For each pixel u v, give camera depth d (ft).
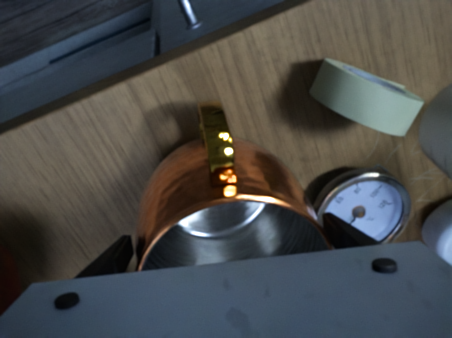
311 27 0.774
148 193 0.705
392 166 0.935
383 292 0.319
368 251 0.394
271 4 1.014
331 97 0.693
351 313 0.296
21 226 0.884
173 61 0.772
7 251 0.809
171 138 0.838
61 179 0.848
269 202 0.585
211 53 0.773
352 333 0.273
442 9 0.790
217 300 0.336
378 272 0.350
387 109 0.666
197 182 0.631
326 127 0.871
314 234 0.746
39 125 0.792
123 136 0.823
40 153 0.817
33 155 0.817
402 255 0.378
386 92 0.654
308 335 0.277
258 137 0.861
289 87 0.821
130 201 0.891
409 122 0.702
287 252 0.844
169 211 0.617
